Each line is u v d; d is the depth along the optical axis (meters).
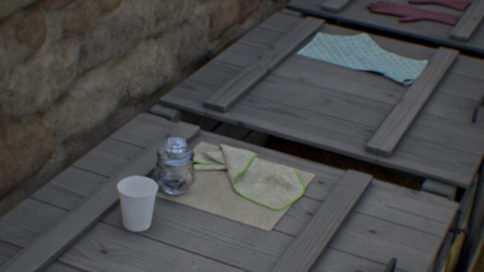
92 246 1.764
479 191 2.875
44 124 2.088
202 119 2.566
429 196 2.014
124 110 2.443
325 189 2.011
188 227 1.844
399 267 1.770
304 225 1.879
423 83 2.511
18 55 1.914
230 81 2.436
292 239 1.831
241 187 1.986
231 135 2.814
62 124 2.147
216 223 1.864
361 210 1.944
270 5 3.219
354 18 2.980
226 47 2.931
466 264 3.085
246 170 2.030
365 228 1.884
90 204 1.862
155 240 1.800
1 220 1.821
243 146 2.160
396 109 2.353
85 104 2.225
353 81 2.534
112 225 1.835
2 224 1.809
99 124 2.292
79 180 1.976
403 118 2.309
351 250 1.811
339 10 3.016
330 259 1.779
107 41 2.242
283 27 2.864
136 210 1.784
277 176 1.993
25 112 1.982
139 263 1.726
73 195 1.921
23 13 1.882
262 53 2.667
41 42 1.957
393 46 2.787
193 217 1.878
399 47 2.783
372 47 2.724
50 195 1.915
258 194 1.966
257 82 2.475
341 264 1.766
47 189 1.935
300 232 1.855
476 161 2.172
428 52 2.764
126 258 1.737
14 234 1.781
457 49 3.666
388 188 2.033
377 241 1.845
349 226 1.887
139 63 2.408
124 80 2.387
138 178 1.831
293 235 1.845
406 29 2.925
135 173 1.982
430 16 3.018
